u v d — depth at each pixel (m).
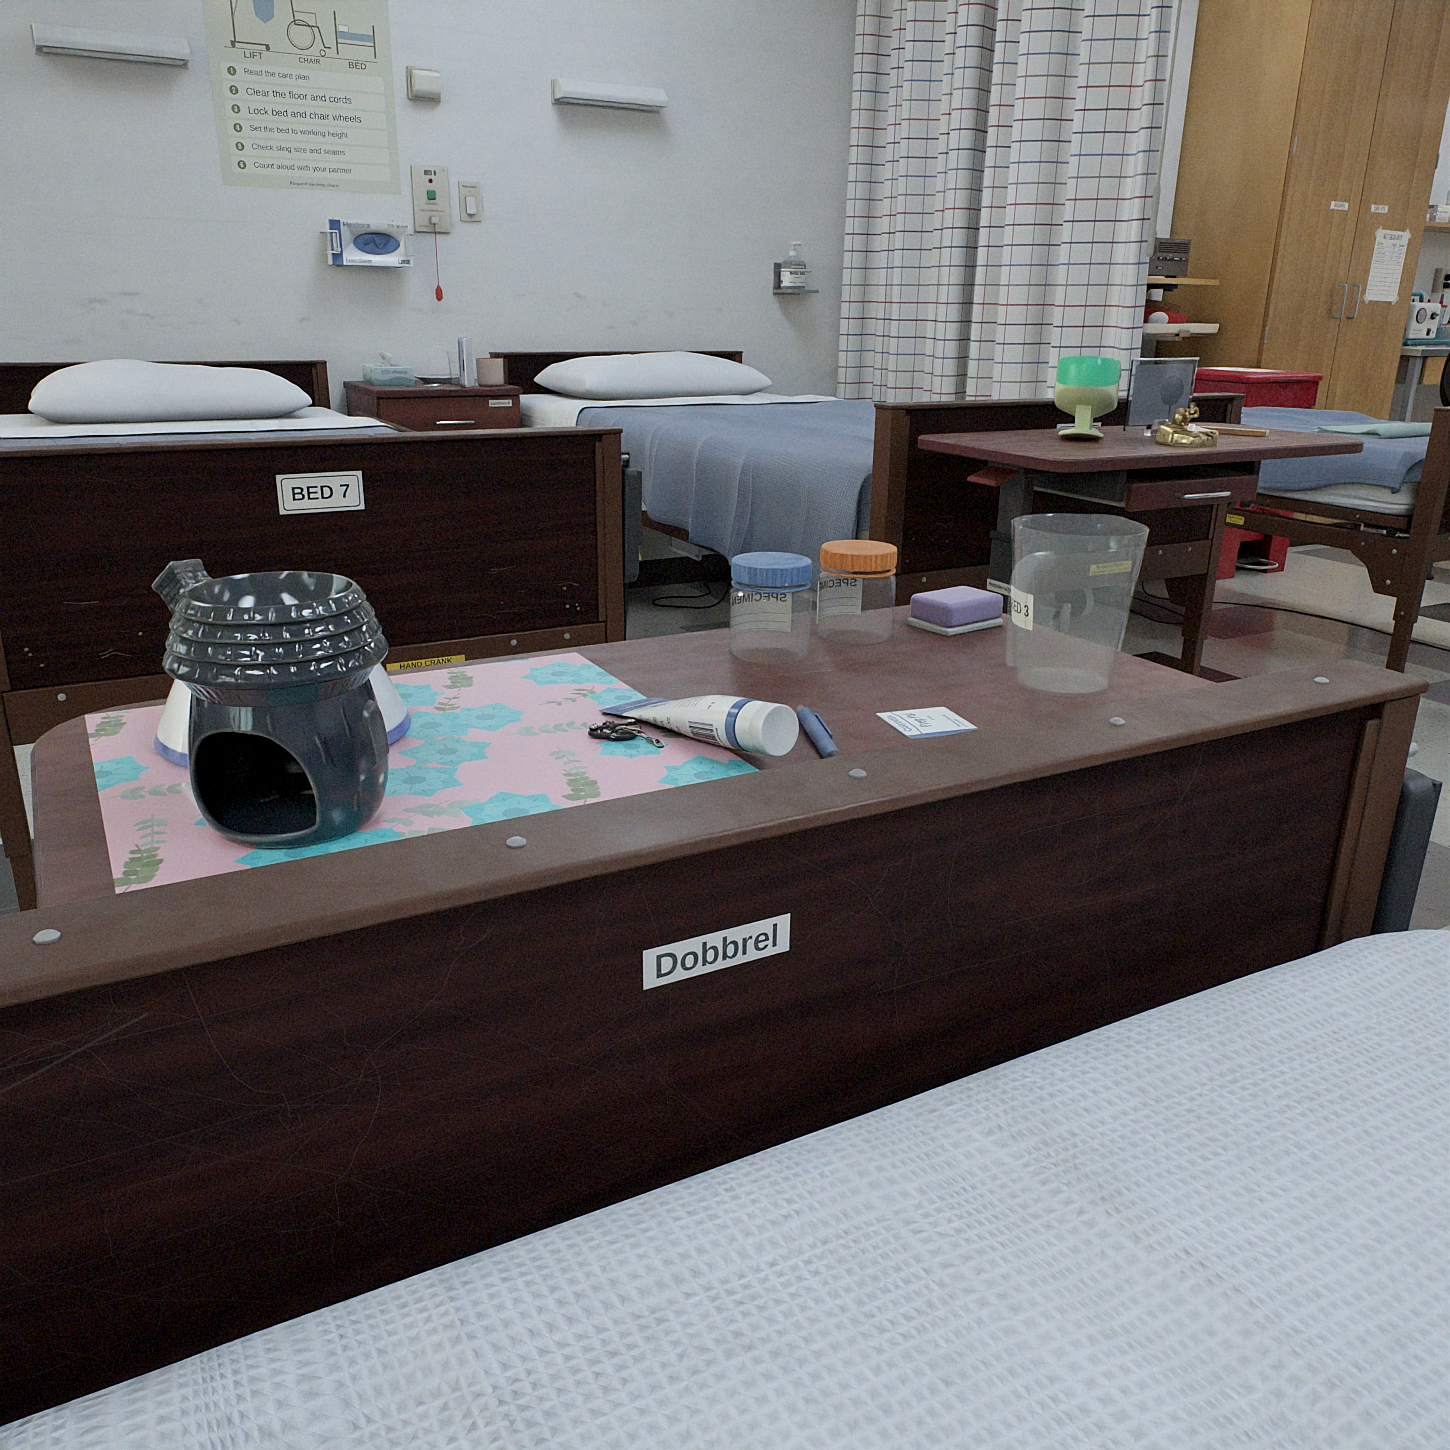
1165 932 0.663
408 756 0.717
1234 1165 0.482
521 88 3.832
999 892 0.588
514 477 1.841
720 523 2.765
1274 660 3.744
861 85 4.256
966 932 0.585
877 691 0.855
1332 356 5.210
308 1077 0.438
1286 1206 0.460
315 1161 0.449
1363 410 5.417
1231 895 0.683
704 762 0.715
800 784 0.534
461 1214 0.489
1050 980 0.627
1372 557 3.187
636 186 4.103
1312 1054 0.555
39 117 3.262
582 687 0.849
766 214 4.362
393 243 3.705
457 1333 0.399
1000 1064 0.568
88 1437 0.357
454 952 0.452
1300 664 3.706
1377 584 3.186
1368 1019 0.583
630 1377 0.384
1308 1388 0.382
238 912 0.416
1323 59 4.677
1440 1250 0.439
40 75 3.236
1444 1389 0.382
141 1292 0.431
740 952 0.519
